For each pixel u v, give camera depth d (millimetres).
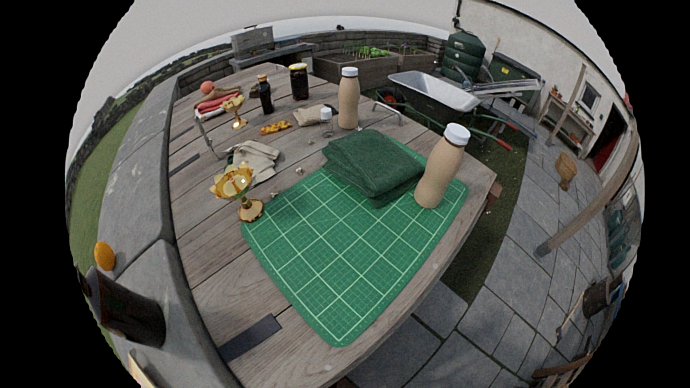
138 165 405
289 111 621
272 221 350
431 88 1818
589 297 615
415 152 497
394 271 301
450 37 3082
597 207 540
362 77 2541
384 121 593
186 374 120
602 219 1297
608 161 1722
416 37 3684
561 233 877
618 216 864
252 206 348
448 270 1091
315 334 234
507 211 1396
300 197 389
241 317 234
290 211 366
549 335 641
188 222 331
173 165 444
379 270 302
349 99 473
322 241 331
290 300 262
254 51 1646
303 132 538
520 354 633
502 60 2726
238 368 176
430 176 325
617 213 905
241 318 233
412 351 783
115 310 65
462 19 3106
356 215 368
